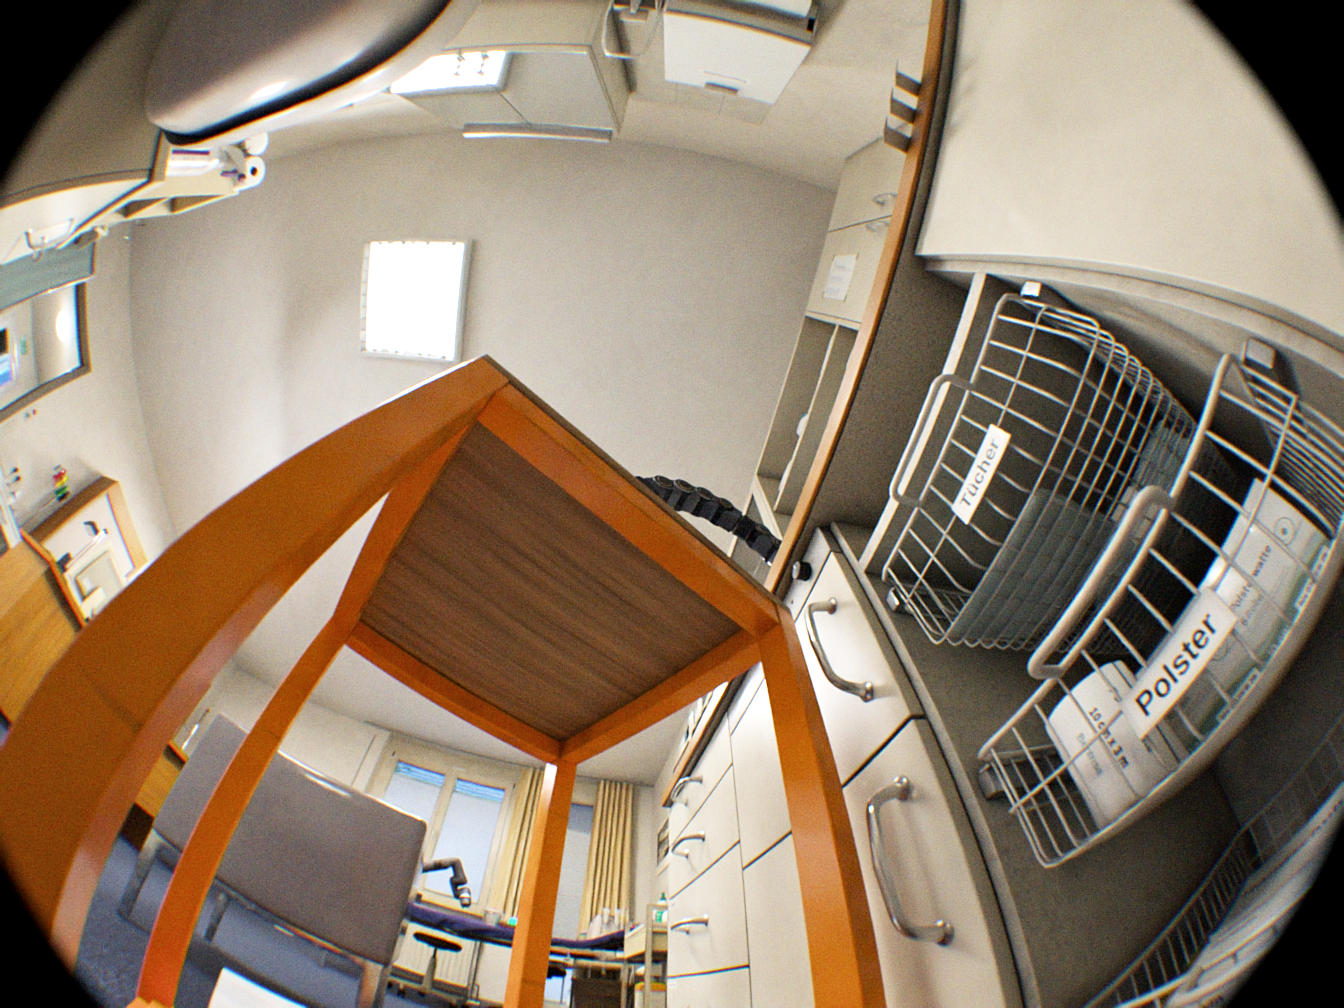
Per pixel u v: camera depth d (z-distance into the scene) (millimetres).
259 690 3695
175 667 73
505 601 507
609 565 476
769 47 490
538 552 469
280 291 1768
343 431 188
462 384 306
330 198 1533
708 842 675
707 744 848
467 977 2063
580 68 627
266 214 1500
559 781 602
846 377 494
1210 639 90
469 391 308
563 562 475
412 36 219
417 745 4064
